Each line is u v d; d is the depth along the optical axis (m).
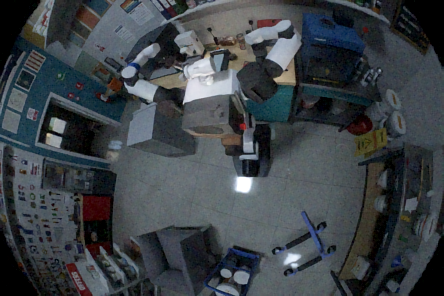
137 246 1.887
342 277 0.766
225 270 1.242
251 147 1.404
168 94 0.595
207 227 1.599
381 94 0.933
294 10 0.632
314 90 0.861
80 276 0.664
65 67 1.266
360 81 0.630
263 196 1.575
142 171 2.380
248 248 1.475
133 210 2.290
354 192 1.158
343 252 1.004
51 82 1.066
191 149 1.950
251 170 1.357
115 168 2.796
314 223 1.277
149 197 2.190
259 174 1.489
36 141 0.984
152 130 1.268
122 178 2.602
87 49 1.109
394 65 0.463
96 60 1.432
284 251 1.314
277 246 1.362
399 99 0.661
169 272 1.150
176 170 2.091
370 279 0.472
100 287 0.742
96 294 0.579
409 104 0.510
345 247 1.015
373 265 0.495
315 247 1.185
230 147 0.837
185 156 2.085
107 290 0.771
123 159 2.714
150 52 0.624
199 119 0.505
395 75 0.544
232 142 0.828
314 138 1.493
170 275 1.100
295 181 1.480
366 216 0.887
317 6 0.506
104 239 2.254
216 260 1.563
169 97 0.575
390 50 0.375
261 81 0.424
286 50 0.394
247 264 1.291
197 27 1.024
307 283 1.051
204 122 0.494
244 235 1.536
